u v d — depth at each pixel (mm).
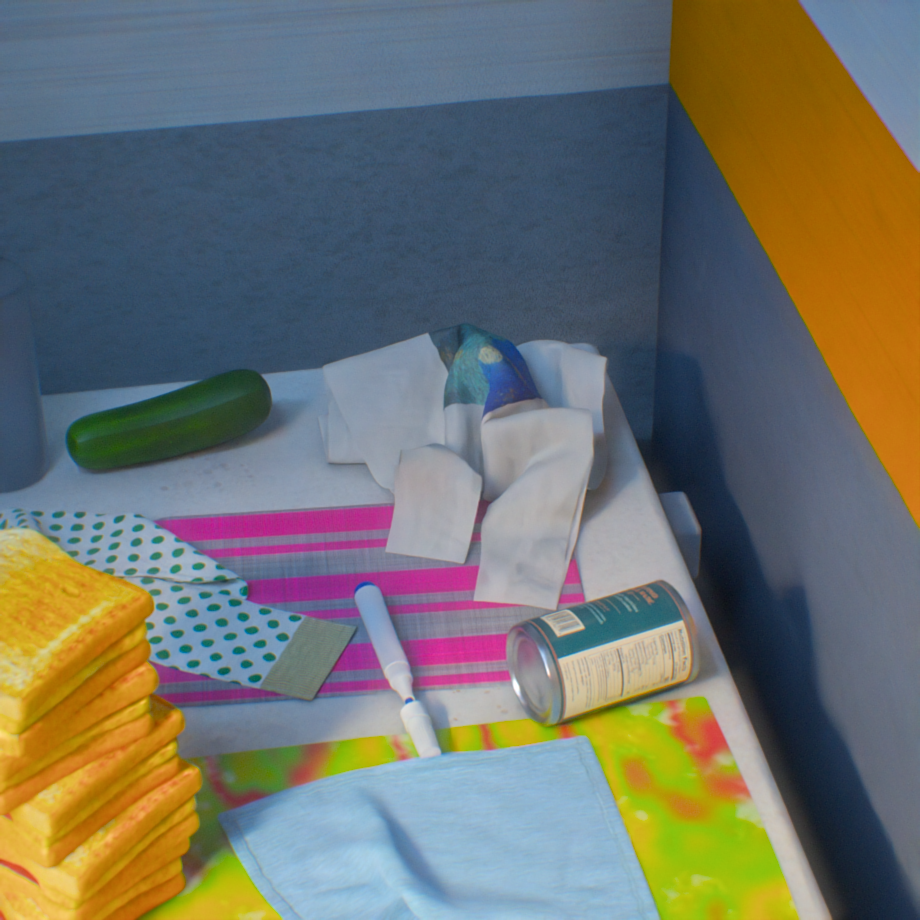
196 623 1562
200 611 1572
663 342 1995
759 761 1462
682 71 1839
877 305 1428
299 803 1427
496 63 1851
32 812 1251
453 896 1356
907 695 1446
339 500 1684
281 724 1489
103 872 1284
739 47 1671
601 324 2002
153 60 1800
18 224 1856
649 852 1395
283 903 1360
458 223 1924
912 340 1371
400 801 1428
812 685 1652
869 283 1438
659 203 1946
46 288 1892
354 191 1891
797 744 1706
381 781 1443
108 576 1281
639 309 2000
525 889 1368
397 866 1356
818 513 1595
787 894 1367
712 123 1765
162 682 1520
